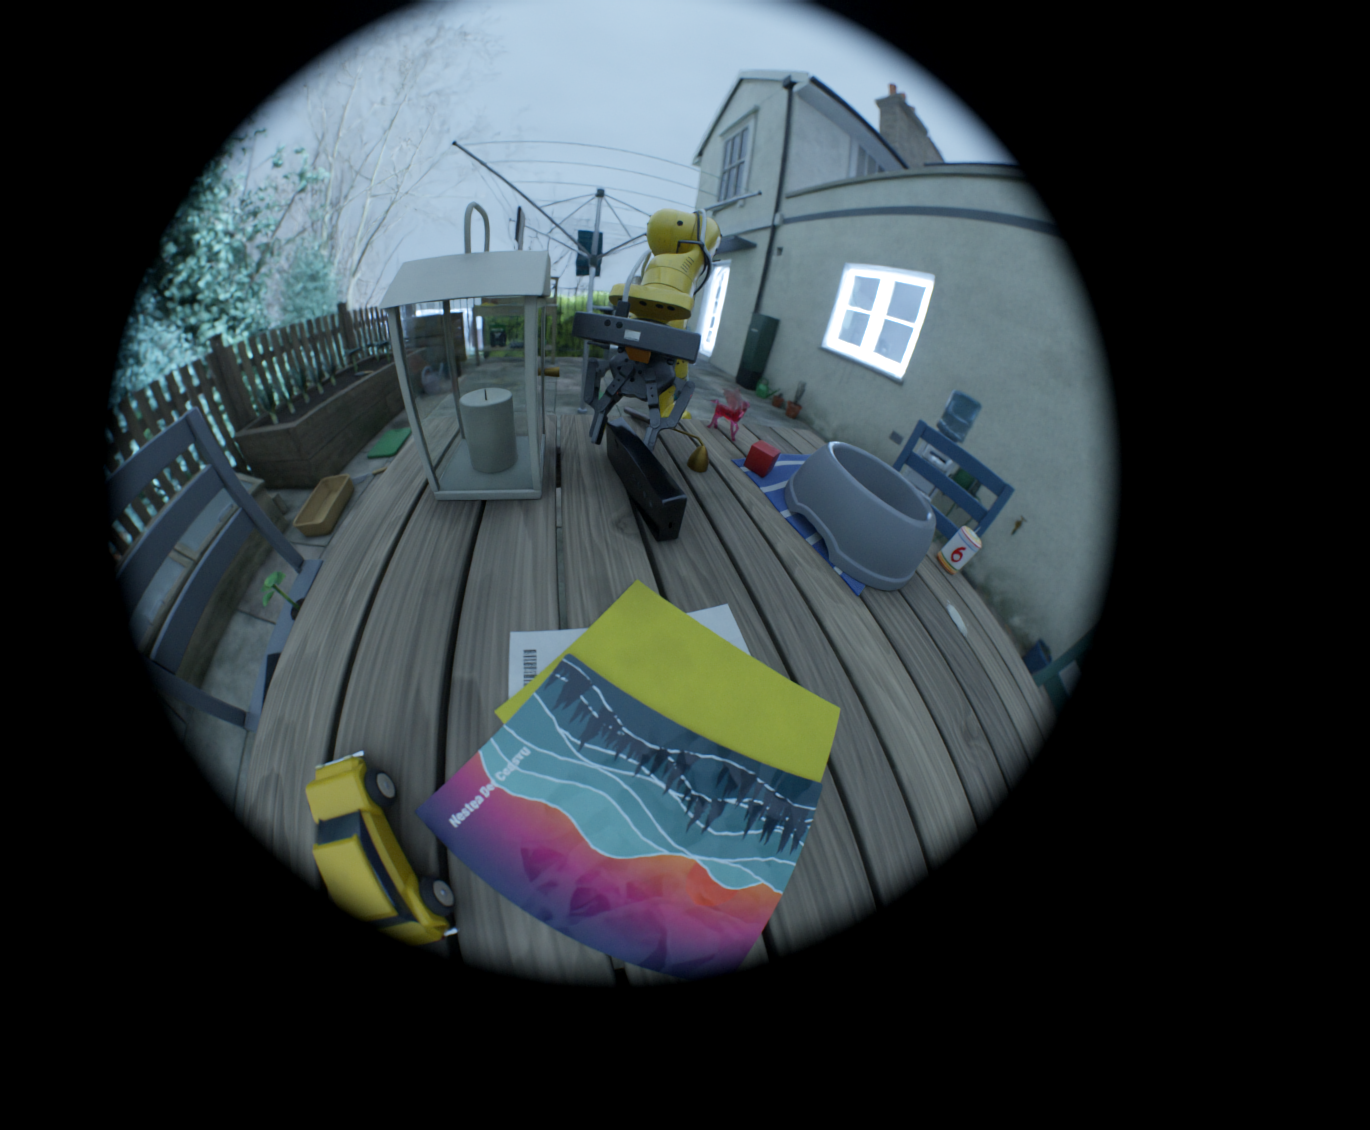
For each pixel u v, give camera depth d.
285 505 0.900
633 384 0.302
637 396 0.305
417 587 0.176
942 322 1.111
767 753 0.103
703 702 0.136
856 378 2.219
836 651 0.162
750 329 3.573
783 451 0.462
